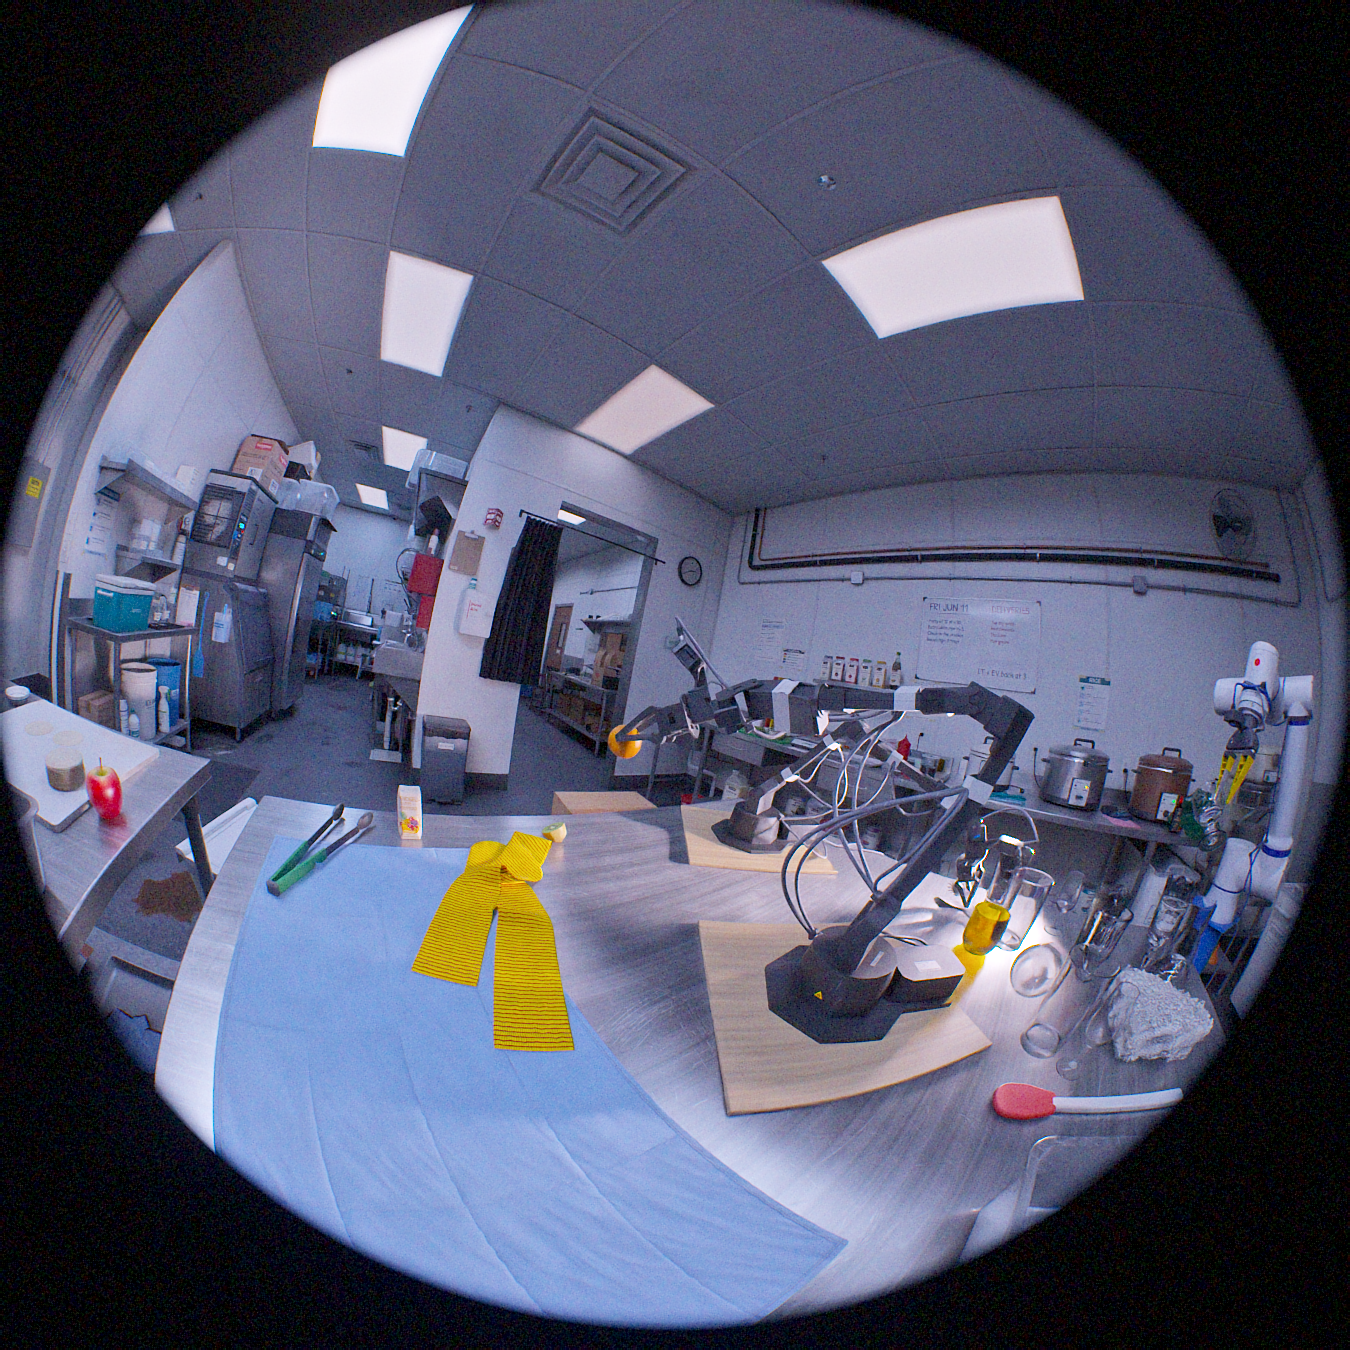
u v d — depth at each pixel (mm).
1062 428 1262
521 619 2833
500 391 2380
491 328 1673
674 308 1510
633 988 362
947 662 2278
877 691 2500
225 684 1535
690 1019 317
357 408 2385
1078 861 1225
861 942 324
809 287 1191
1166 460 785
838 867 794
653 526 3593
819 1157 108
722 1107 185
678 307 1500
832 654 3055
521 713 6295
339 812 509
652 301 1473
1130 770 1094
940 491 2420
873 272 975
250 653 1764
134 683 585
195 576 1277
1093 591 1453
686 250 1108
